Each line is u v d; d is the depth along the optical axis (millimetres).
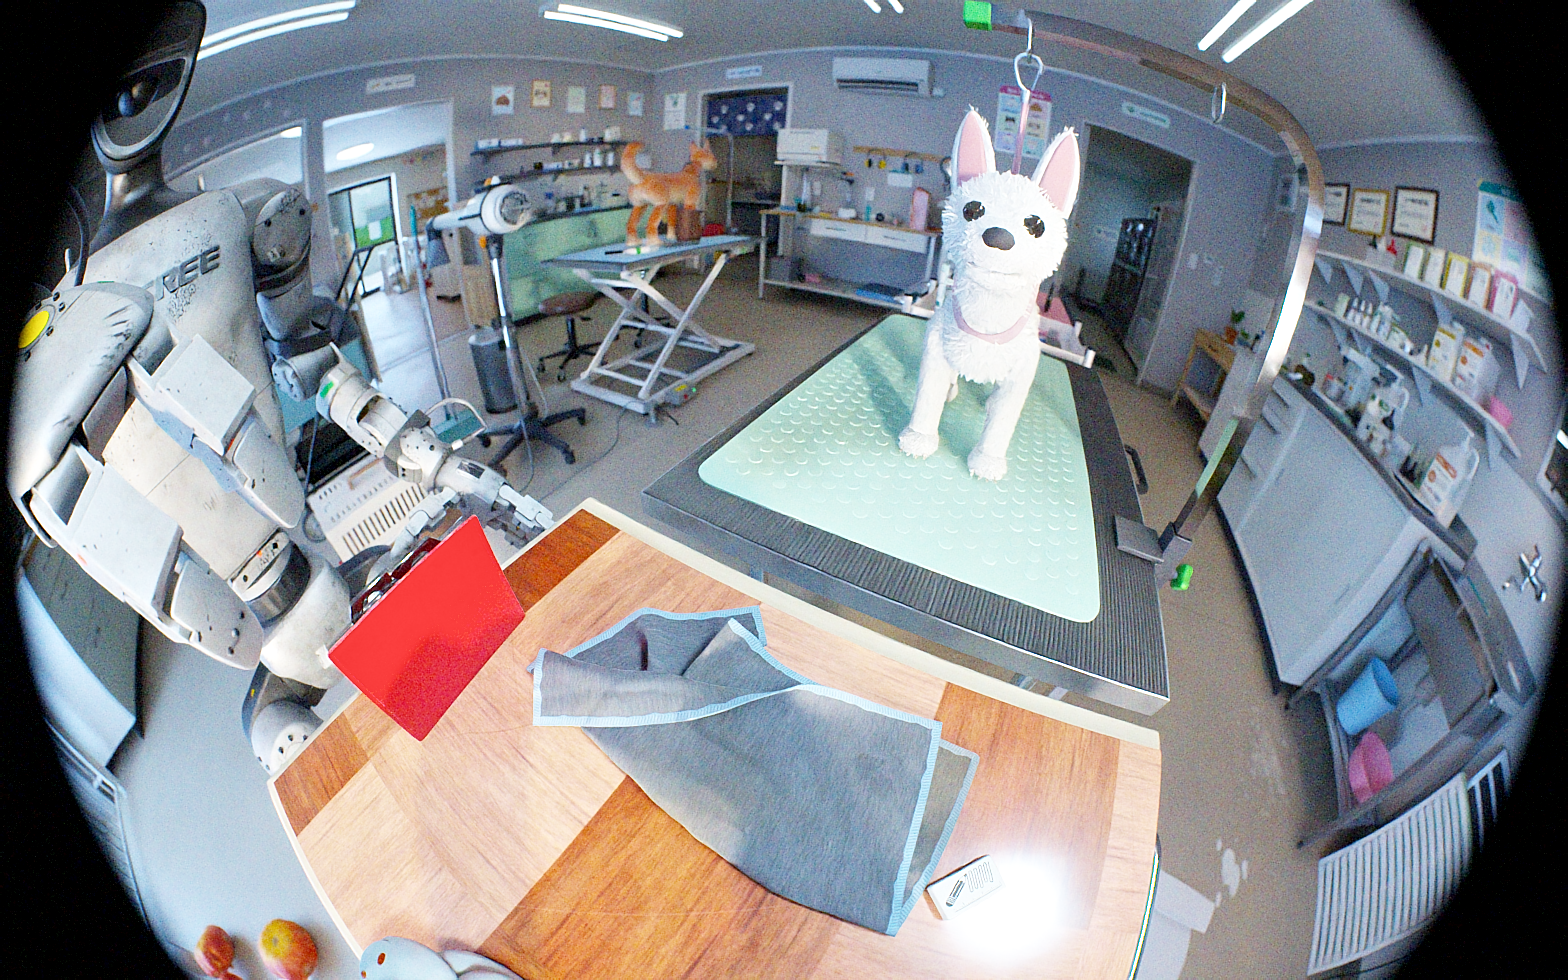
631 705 196
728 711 209
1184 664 1040
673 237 2156
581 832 150
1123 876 125
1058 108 2297
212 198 83
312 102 1021
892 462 442
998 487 420
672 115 3706
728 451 440
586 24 1930
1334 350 1150
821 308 3718
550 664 209
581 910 120
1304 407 1043
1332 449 850
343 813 111
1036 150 2581
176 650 493
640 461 1756
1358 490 670
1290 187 1321
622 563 288
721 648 228
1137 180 4843
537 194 3147
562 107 2868
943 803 173
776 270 3725
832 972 109
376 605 139
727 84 3307
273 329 228
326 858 86
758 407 522
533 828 146
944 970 106
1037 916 120
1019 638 281
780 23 2260
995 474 419
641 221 3798
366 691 131
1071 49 1683
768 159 5896
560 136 3028
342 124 1989
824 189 3569
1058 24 177
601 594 265
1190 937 370
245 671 643
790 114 3271
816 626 263
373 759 144
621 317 2261
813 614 270
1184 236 2298
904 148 3063
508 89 2328
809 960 114
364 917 72
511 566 274
